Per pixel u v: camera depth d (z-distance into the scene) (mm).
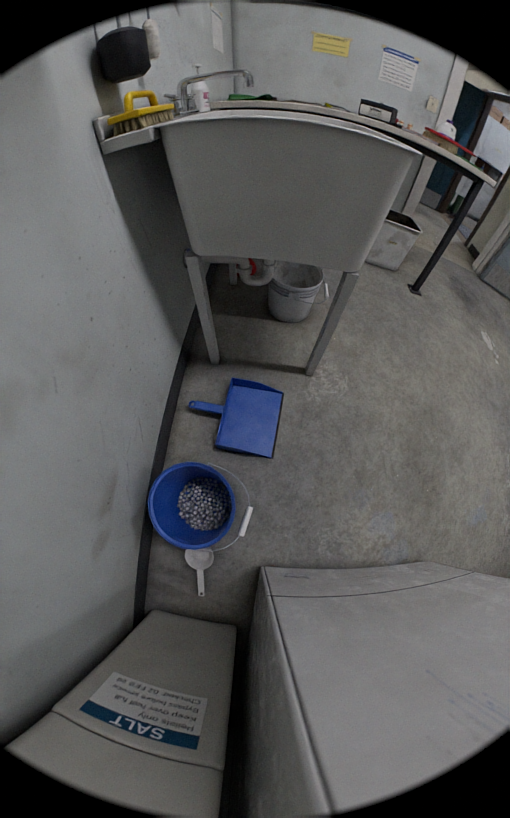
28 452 266
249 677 382
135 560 641
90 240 306
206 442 897
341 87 446
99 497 465
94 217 291
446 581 421
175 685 296
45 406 299
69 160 172
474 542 699
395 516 781
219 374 991
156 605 682
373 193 280
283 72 420
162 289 652
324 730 79
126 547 586
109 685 232
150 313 613
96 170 234
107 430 491
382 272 1243
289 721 103
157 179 422
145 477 718
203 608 684
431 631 216
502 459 822
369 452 872
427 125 472
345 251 429
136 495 657
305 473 853
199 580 693
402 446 875
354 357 1016
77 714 118
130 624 553
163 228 549
